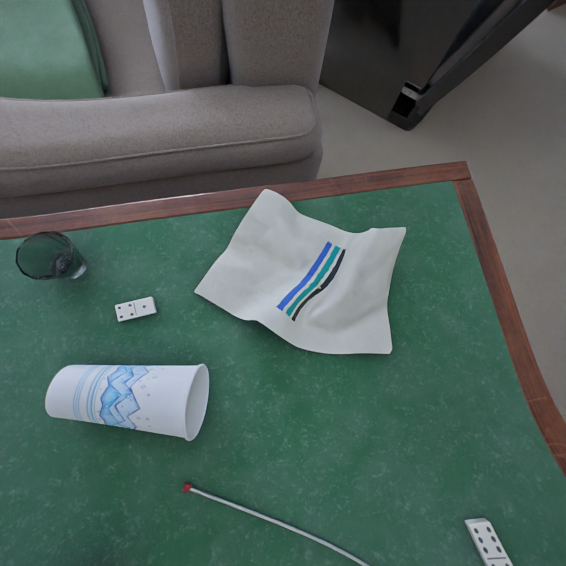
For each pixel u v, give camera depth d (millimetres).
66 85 746
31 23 762
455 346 476
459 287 496
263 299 472
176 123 616
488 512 433
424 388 462
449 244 510
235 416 443
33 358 448
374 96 1287
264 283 482
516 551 428
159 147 618
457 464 442
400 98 1368
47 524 412
